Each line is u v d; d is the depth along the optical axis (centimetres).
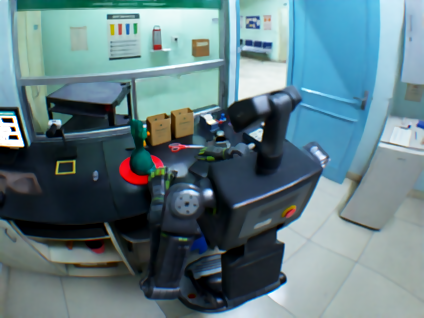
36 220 36.0
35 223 35.0
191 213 31.3
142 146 79.3
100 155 89.7
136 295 31.8
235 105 40.2
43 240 44.8
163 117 114.9
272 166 34.6
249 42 814.9
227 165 41.3
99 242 60.2
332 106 138.4
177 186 36.7
